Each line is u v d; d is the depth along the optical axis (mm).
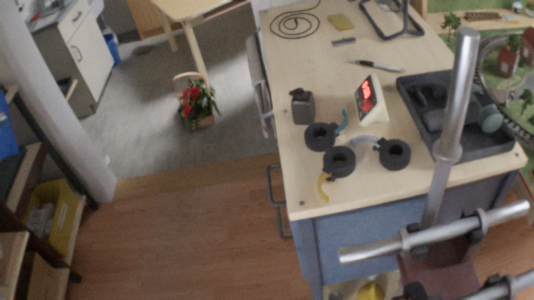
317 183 677
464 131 709
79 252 1770
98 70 2657
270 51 1058
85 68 2448
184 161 2105
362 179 689
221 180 1952
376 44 995
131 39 3438
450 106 450
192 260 1645
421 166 680
